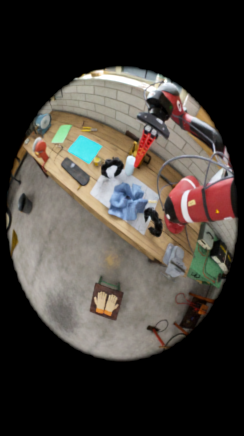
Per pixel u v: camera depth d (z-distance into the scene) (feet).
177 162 2.910
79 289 4.667
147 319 4.551
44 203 5.412
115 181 2.835
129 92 1.995
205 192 0.898
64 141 3.045
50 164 2.819
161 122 0.976
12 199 5.158
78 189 2.713
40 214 5.249
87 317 4.339
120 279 4.980
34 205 5.313
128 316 4.552
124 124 2.982
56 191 5.632
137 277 5.061
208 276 3.284
